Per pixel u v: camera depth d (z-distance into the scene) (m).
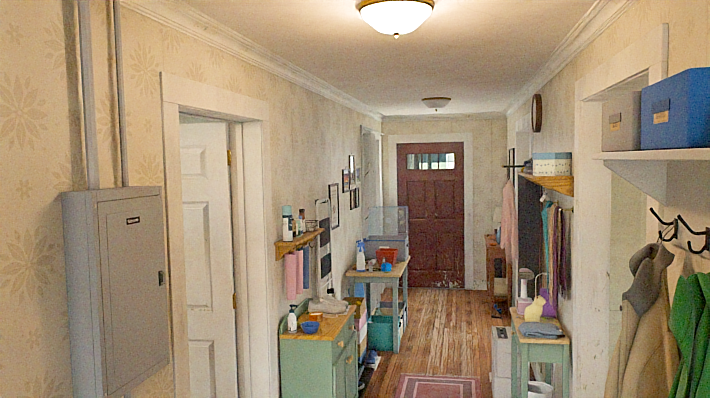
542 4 2.212
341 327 3.461
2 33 1.349
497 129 7.421
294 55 3.169
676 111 1.018
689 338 1.153
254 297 3.155
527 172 3.422
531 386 3.498
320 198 4.368
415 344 5.416
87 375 1.568
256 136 3.081
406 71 3.826
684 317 1.163
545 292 3.515
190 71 2.285
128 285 1.682
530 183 4.044
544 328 3.107
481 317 6.288
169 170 2.091
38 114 1.462
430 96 5.384
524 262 4.152
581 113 2.769
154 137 2.014
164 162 2.069
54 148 1.519
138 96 1.916
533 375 4.588
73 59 1.596
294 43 2.847
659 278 1.468
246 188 3.114
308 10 2.231
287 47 2.943
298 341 3.299
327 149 4.606
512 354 3.722
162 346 1.870
